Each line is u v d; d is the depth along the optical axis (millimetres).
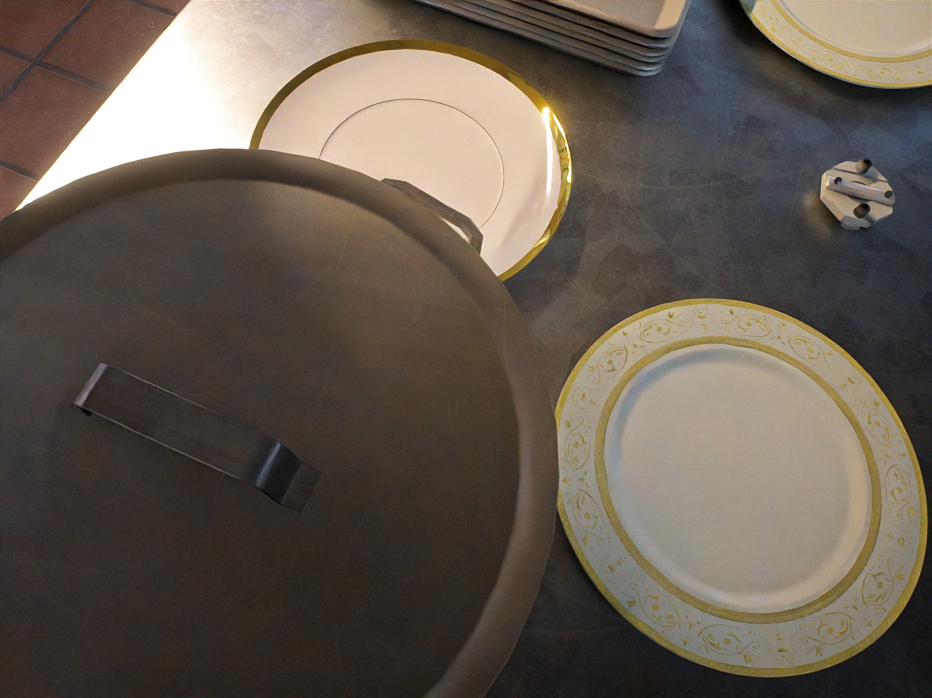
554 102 639
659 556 467
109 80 949
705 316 538
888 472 493
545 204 576
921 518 480
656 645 456
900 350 550
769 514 484
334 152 598
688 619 448
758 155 624
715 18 692
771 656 440
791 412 515
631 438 502
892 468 494
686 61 666
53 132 910
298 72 642
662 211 595
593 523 471
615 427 501
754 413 514
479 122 615
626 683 446
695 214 595
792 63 672
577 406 504
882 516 480
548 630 457
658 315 536
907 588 460
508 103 620
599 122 632
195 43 651
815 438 508
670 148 623
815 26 680
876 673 453
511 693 441
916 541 473
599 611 463
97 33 983
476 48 662
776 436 507
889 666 456
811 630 448
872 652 458
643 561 462
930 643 463
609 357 521
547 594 466
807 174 617
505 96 622
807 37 666
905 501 485
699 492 488
